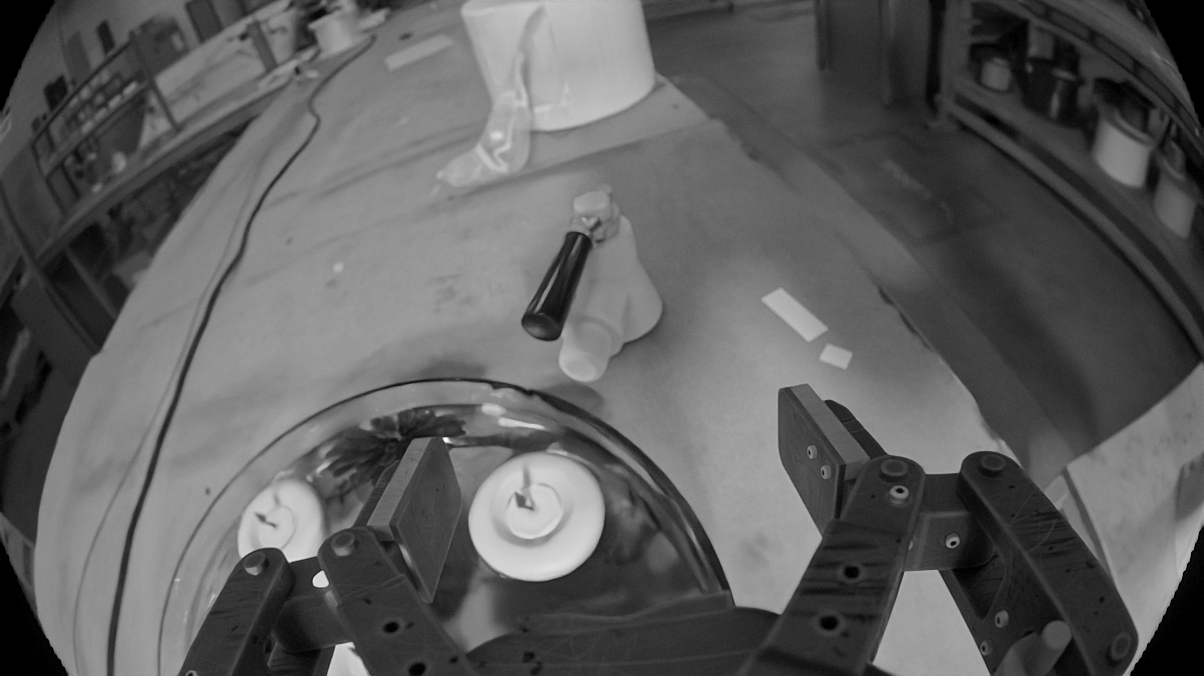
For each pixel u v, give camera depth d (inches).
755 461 11.19
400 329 16.77
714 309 14.56
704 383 12.94
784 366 12.75
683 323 14.44
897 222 66.40
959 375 48.07
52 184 64.87
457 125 29.55
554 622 2.67
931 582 8.31
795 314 13.80
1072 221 59.09
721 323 14.16
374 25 75.68
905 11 78.33
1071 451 38.18
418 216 21.74
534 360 14.62
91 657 8.83
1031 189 65.78
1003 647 2.19
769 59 115.07
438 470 4.73
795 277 14.77
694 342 13.90
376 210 24.21
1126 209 44.68
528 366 14.51
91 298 82.10
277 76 66.80
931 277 58.08
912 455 10.29
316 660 3.12
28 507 61.32
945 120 79.19
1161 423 13.11
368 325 17.30
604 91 24.07
